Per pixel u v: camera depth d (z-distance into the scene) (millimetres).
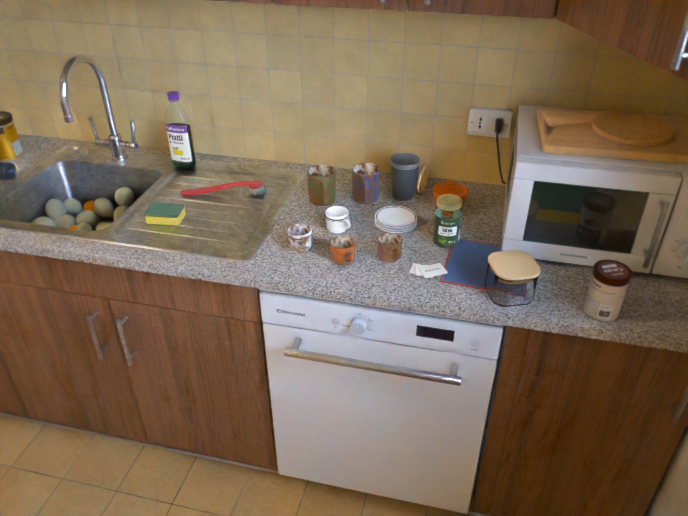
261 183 1811
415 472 1792
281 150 1979
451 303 1404
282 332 1603
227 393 1816
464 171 1868
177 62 1894
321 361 1541
